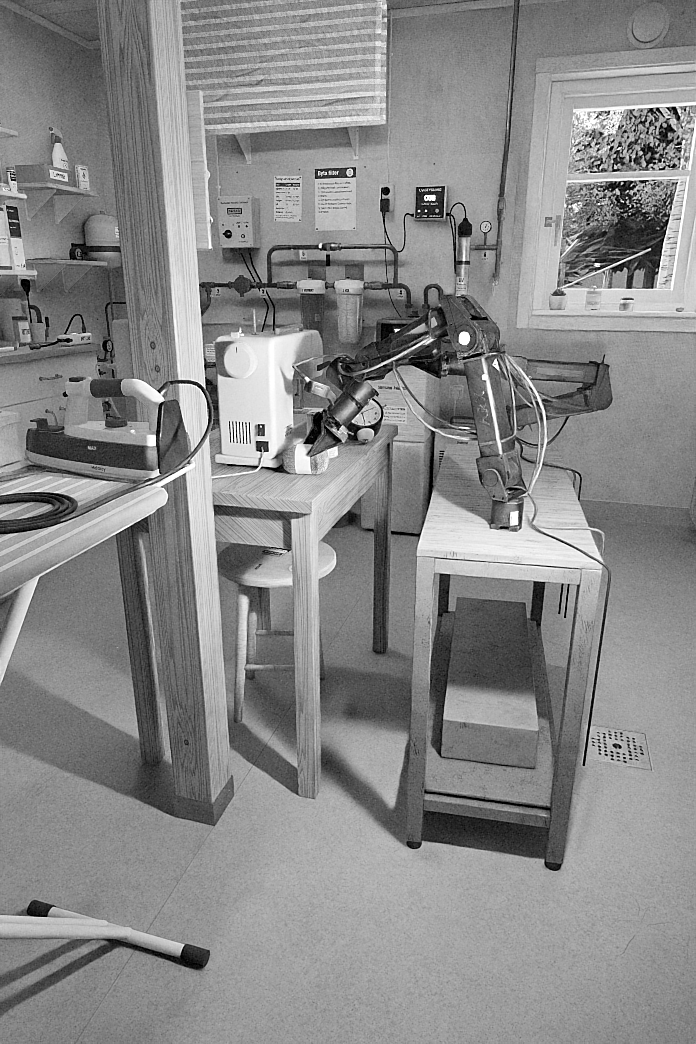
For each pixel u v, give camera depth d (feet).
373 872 4.579
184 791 4.949
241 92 4.843
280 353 4.885
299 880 4.515
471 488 5.211
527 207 10.266
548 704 5.650
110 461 3.417
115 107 3.536
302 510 4.397
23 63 10.092
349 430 5.944
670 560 9.762
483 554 3.967
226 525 4.716
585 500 11.427
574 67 9.551
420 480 10.313
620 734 5.992
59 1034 3.586
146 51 3.405
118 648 7.365
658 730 6.045
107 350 12.028
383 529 6.844
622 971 3.926
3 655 2.967
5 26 9.716
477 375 4.167
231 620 7.984
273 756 5.696
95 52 11.384
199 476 4.258
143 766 5.573
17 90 10.031
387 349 4.552
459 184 10.418
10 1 9.704
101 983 3.848
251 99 4.839
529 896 4.404
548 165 10.365
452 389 11.165
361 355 4.691
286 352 4.993
